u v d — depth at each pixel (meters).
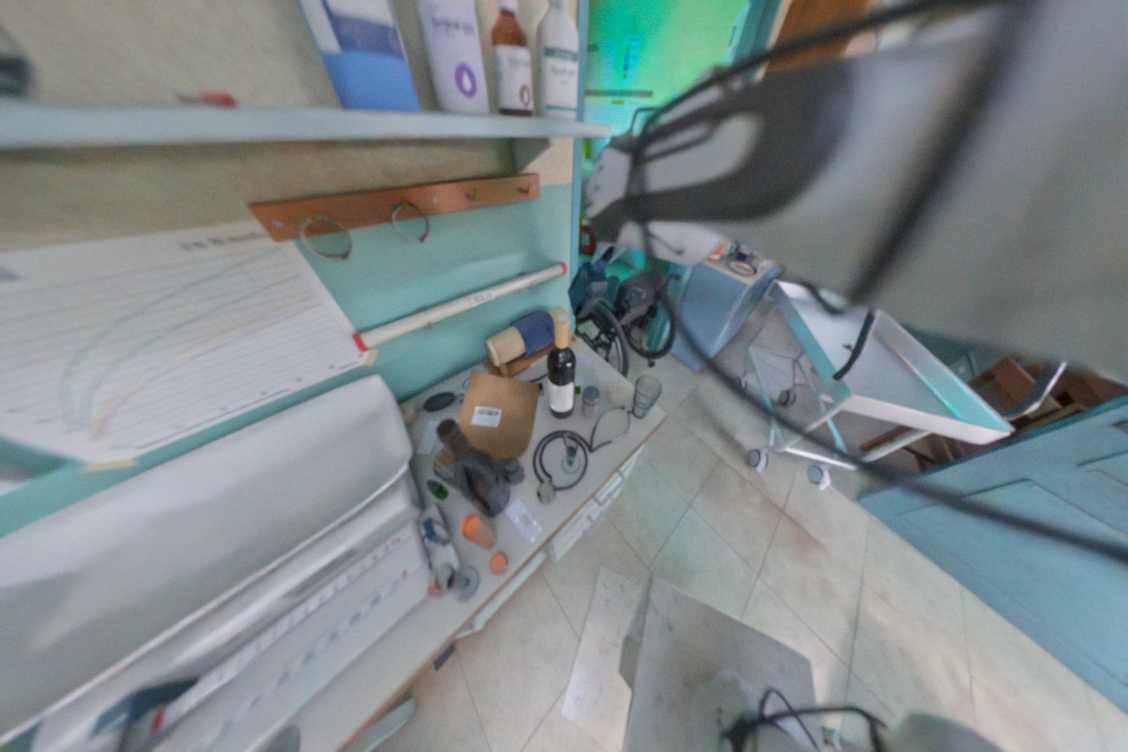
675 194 0.148
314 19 0.233
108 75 0.224
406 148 0.411
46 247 0.245
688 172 0.140
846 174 0.089
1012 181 0.063
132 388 0.336
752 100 0.106
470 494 0.395
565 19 0.380
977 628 0.997
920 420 0.845
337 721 0.314
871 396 0.966
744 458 1.494
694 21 1.764
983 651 0.948
